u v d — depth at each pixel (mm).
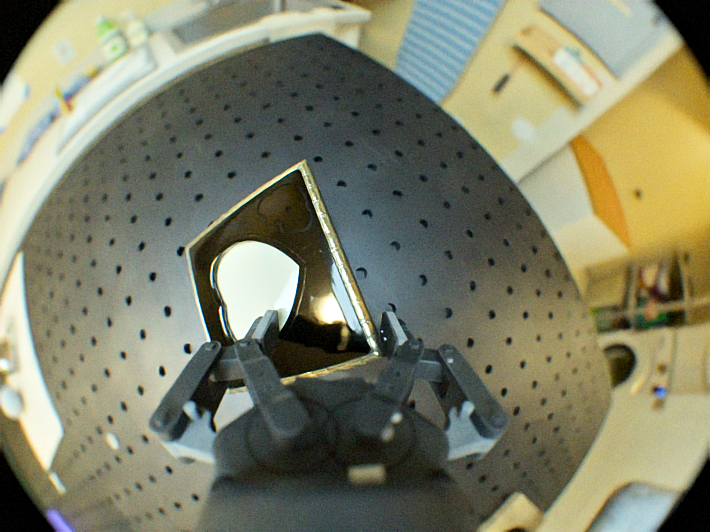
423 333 230
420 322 233
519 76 520
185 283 200
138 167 216
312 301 139
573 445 222
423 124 309
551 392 240
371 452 54
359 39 900
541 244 296
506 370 236
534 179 961
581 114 420
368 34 835
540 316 264
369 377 211
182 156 232
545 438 220
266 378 75
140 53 242
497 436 57
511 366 238
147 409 154
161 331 182
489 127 806
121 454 120
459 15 437
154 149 227
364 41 893
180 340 185
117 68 211
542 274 282
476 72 648
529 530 147
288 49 324
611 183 733
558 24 235
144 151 223
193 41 418
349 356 131
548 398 236
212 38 284
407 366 88
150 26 259
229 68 290
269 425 58
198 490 138
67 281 154
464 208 279
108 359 154
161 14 247
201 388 71
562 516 243
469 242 267
